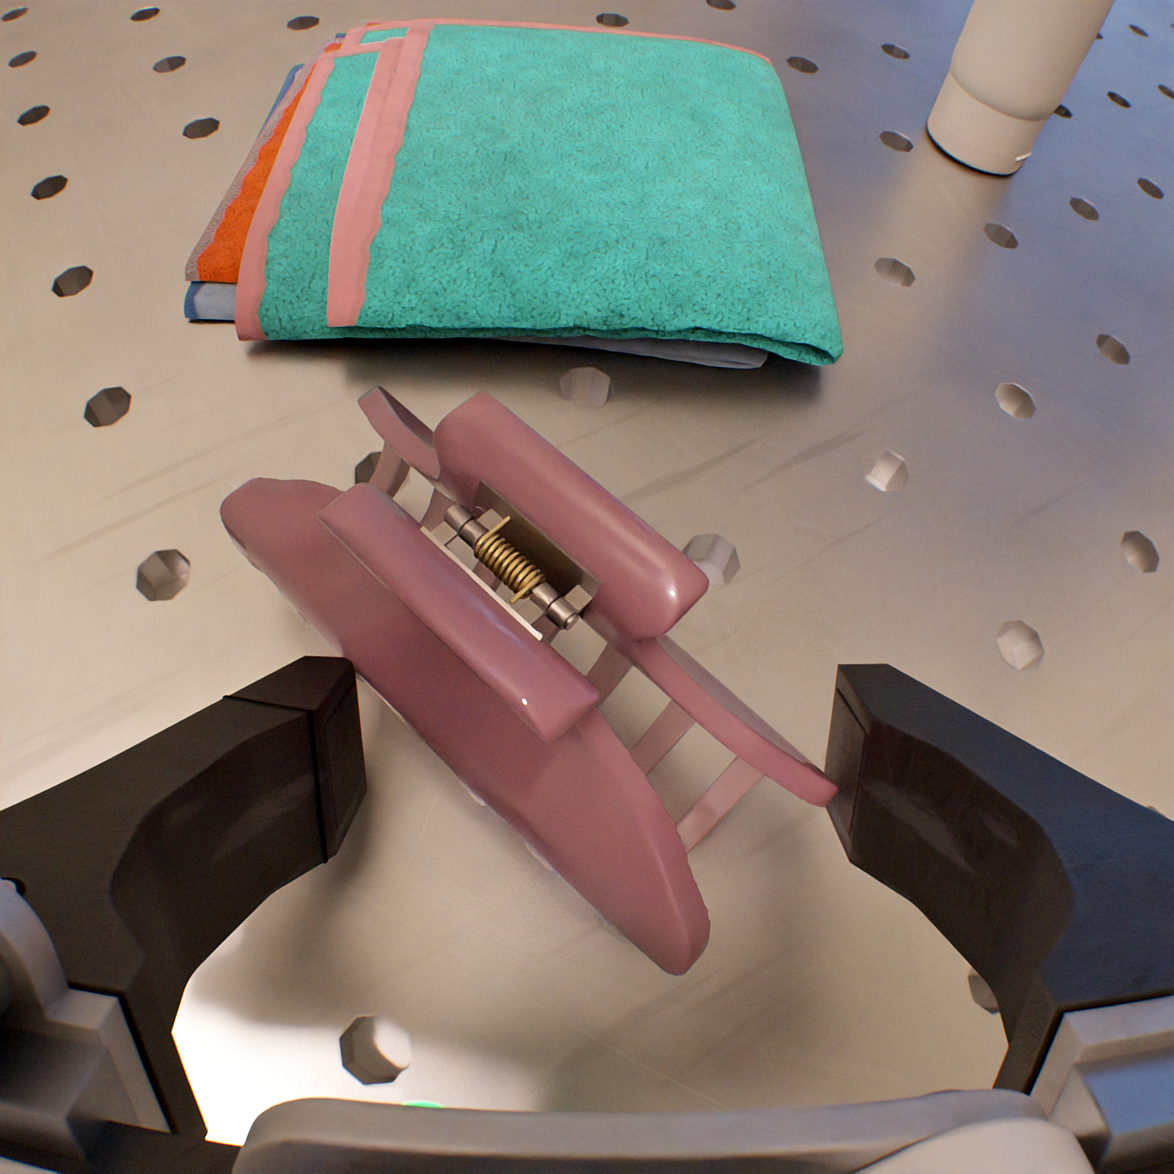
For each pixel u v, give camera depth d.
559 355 0.198
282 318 0.187
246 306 0.186
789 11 0.295
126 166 0.223
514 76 0.221
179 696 0.154
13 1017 0.058
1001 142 0.241
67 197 0.215
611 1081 0.131
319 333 0.189
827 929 0.145
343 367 0.192
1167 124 0.299
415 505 0.177
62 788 0.091
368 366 0.193
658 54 0.233
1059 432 0.204
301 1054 0.128
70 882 0.074
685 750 0.158
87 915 0.070
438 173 0.198
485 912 0.142
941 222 0.238
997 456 0.198
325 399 0.187
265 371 0.190
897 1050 0.136
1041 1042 0.062
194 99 0.240
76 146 0.227
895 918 0.147
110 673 0.154
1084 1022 0.059
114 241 0.207
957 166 0.254
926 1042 0.136
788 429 0.194
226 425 0.182
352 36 0.244
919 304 0.219
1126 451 0.204
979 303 0.223
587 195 0.198
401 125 0.207
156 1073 0.065
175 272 0.203
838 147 0.250
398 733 0.155
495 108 0.213
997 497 0.192
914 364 0.208
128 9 0.269
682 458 0.188
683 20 0.282
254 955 0.135
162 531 0.169
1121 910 0.071
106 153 0.225
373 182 0.195
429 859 0.145
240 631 0.161
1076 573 0.184
